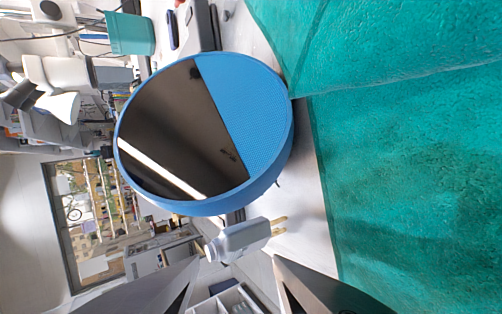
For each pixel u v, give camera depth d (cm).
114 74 107.6
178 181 11.0
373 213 10.0
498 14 5.1
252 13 15.2
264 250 21.0
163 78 14.4
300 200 14.9
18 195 482.6
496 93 6.1
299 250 16.0
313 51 9.1
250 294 232.1
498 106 6.1
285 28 12.7
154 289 8.0
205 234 379.0
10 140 210.0
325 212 13.1
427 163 7.8
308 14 10.9
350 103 10.0
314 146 12.5
